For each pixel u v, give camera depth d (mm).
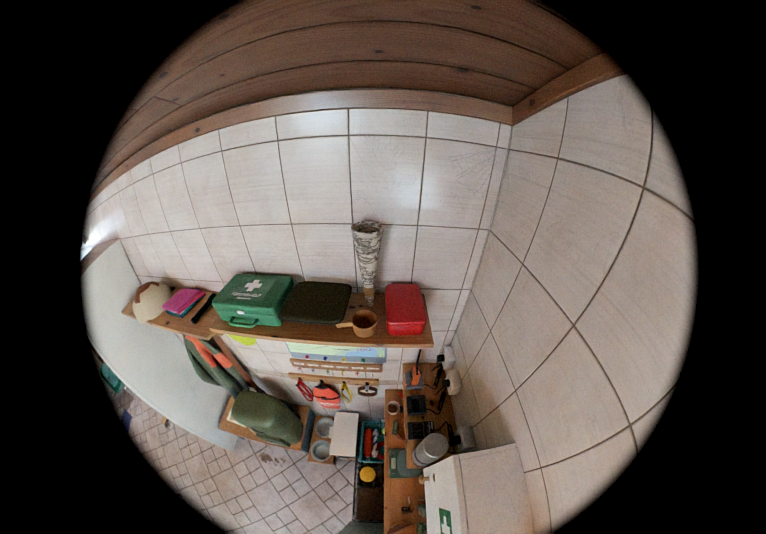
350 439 1364
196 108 334
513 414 424
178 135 401
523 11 111
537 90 304
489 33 187
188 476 885
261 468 1287
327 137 482
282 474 1290
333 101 417
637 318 165
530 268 431
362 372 1154
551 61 201
